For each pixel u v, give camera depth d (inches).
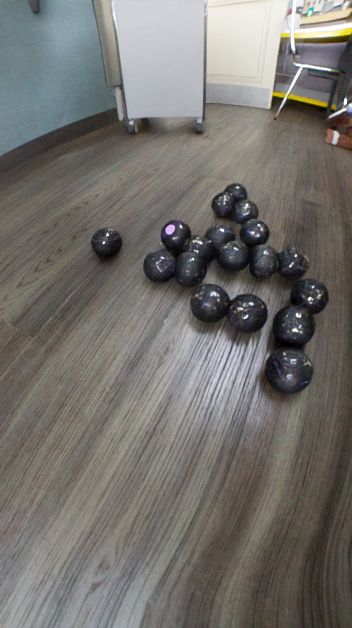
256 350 14.36
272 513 8.97
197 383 13.25
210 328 15.46
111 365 14.08
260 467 10.39
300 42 62.00
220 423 11.85
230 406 12.37
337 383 12.72
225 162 33.11
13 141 34.89
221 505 9.43
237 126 48.82
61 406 12.55
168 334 15.29
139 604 6.64
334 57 65.97
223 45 54.93
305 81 78.36
